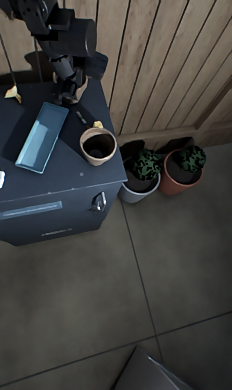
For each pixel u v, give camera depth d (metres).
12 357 1.479
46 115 0.881
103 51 0.946
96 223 1.547
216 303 1.748
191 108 1.471
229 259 1.863
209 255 1.850
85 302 1.628
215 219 1.949
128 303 1.664
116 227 1.815
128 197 1.732
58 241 1.725
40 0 0.408
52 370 1.487
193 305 1.721
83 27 0.451
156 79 1.175
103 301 1.646
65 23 0.446
